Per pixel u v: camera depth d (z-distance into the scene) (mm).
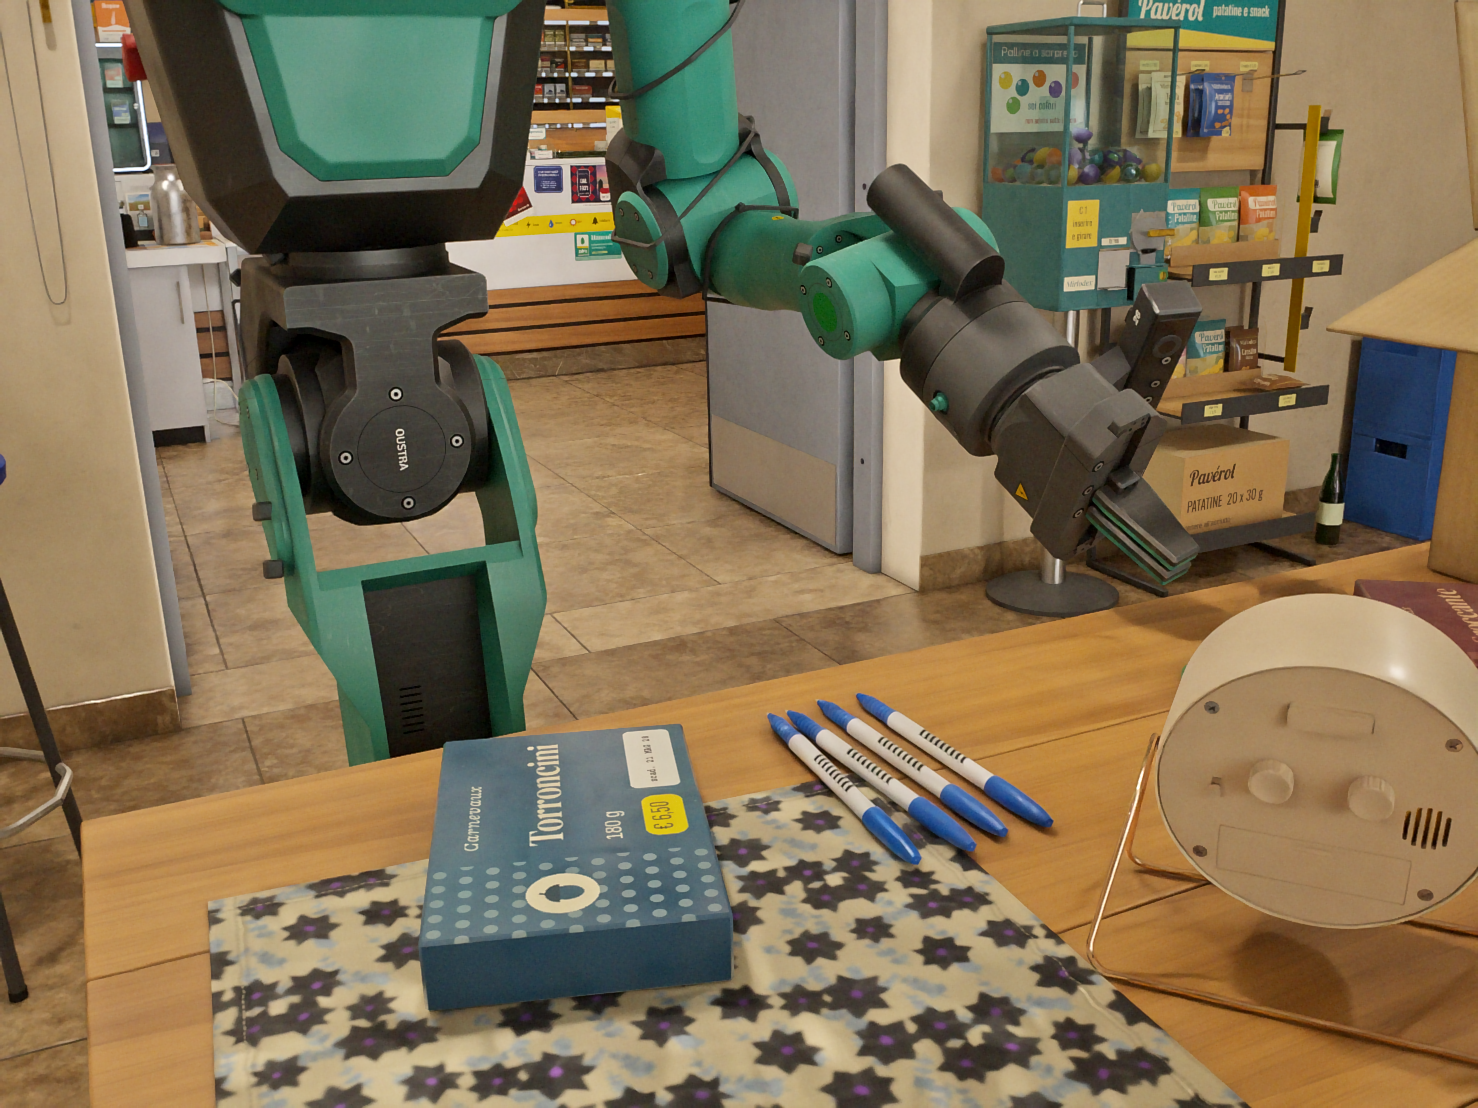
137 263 5032
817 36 3436
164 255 5065
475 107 819
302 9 753
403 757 612
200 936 477
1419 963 446
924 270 828
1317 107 3377
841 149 3427
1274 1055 404
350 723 931
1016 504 3541
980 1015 425
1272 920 472
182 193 5180
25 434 2484
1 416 2459
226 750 2657
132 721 2702
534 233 6371
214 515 4315
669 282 1048
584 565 3740
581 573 3673
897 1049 410
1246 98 3451
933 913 481
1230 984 438
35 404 2478
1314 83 3598
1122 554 3738
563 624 3299
